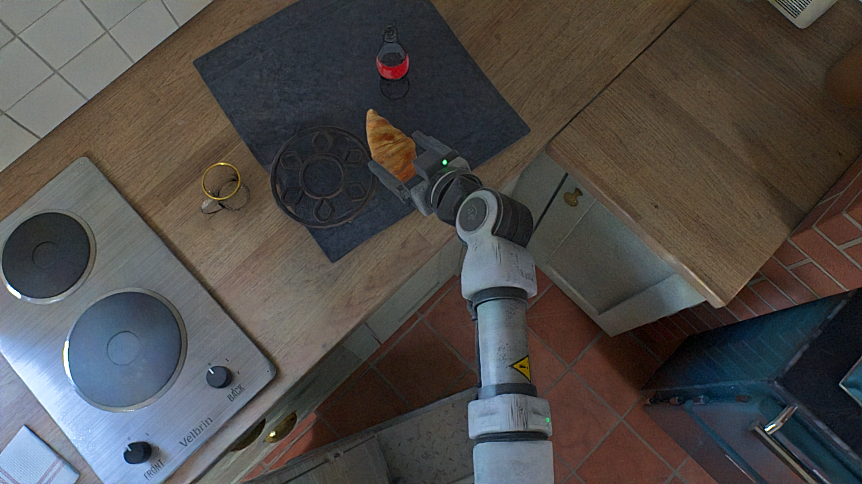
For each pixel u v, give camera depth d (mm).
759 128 1101
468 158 1086
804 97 1116
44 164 1093
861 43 1025
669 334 1787
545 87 1123
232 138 1102
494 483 599
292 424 1477
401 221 1063
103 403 975
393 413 1865
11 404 992
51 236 1042
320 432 1853
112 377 984
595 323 1928
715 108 1111
